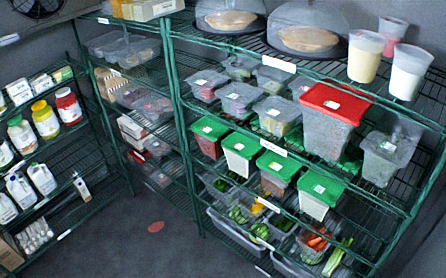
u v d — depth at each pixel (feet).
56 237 7.762
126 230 8.017
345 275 6.303
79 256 7.353
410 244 4.720
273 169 4.449
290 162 4.552
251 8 4.661
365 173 3.452
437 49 3.101
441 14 2.827
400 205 4.668
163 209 8.558
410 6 3.019
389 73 3.783
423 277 2.578
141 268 7.183
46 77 5.241
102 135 8.696
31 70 5.965
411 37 3.253
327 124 3.633
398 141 3.509
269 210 7.300
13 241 6.606
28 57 5.756
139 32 7.187
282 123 4.075
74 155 8.160
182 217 8.351
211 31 3.795
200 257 7.439
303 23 4.149
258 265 7.260
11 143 6.334
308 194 4.335
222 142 4.900
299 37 3.227
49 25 4.245
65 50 6.442
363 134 4.693
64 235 7.207
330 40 3.218
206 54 6.075
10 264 6.131
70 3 4.346
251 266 7.244
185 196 8.907
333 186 4.185
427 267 2.629
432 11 2.877
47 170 6.335
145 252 7.525
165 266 7.242
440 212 3.454
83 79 7.288
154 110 6.374
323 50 3.198
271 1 4.332
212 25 3.812
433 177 2.595
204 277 7.037
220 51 5.761
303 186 4.184
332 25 3.936
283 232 5.653
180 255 7.478
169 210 8.531
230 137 5.006
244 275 7.070
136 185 9.248
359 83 4.217
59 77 5.392
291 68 3.044
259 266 7.240
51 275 6.873
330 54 3.205
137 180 9.405
